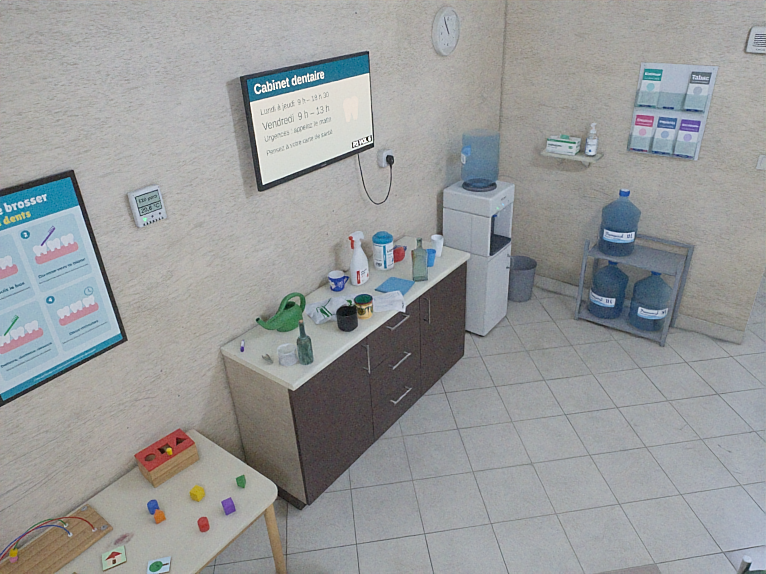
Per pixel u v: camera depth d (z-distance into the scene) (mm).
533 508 2561
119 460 2158
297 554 2406
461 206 3408
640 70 3270
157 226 2025
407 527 2501
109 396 2051
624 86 3363
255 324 2551
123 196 1894
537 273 4265
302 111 2336
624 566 2298
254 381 2352
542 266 4214
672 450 2828
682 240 3526
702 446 2842
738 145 3133
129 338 2054
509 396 3232
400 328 2754
